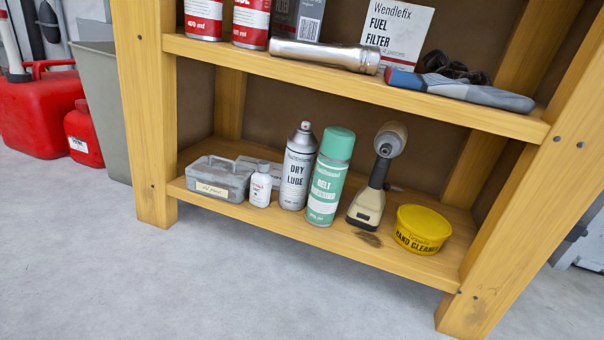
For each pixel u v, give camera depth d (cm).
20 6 114.4
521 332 64.6
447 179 81.7
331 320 58.6
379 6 52.5
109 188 82.7
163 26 50.7
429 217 63.0
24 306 50.1
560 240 45.6
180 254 66.4
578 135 39.1
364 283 68.8
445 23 67.7
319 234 60.1
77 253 61.5
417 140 80.6
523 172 43.8
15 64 80.1
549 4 58.5
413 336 58.8
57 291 53.5
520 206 45.1
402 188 85.8
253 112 91.5
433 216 63.7
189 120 80.2
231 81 85.2
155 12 49.0
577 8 57.5
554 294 77.6
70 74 96.7
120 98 70.3
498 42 66.3
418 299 67.5
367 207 63.6
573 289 80.9
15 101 80.1
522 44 62.3
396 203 77.2
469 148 74.2
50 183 79.9
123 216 73.8
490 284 52.3
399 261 57.2
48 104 83.0
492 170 74.3
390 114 79.8
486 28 65.9
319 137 88.6
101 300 53.5
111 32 100.0
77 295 53.5
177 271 62.1
